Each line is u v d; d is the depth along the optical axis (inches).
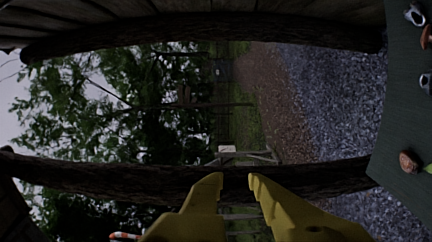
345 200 40.94
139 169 21.77
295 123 79.15
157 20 27.82
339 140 46.83
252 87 177.41
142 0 20.70
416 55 5.97
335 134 49.16
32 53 28.36
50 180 20.68
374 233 26.52
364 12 21.04
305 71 67.47
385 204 26.27
